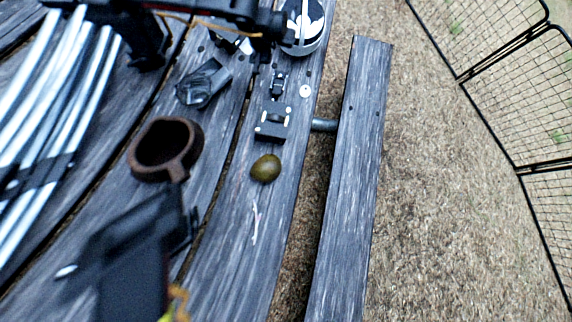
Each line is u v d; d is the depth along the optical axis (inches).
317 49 53.70
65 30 41.87
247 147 44.89
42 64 42.11
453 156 88.88
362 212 58.96
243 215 42.28
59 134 38.64
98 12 31.02
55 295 37.69
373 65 70.06
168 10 32.39
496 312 79.54
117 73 43.13
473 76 91.62
